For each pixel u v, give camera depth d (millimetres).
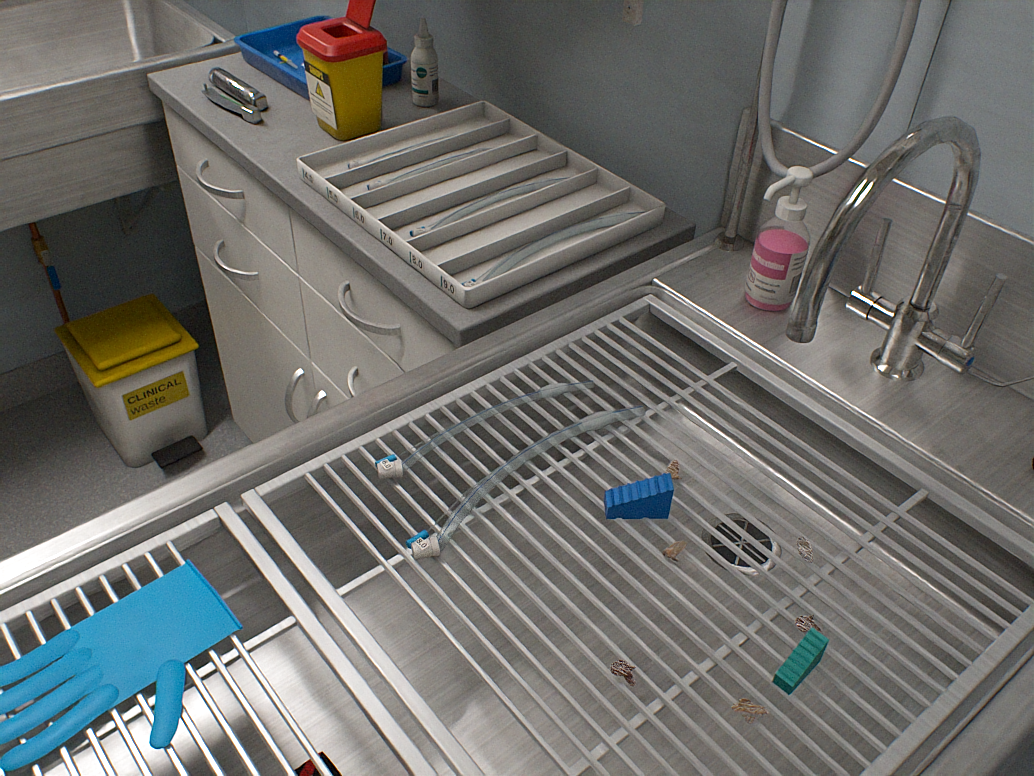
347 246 1232
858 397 984
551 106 1425
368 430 949
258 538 929
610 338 1145
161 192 2225
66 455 2157
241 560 931
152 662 728
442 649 902
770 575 818
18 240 2071
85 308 2258
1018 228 941
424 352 1214
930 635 778
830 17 1009
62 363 2290
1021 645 789
